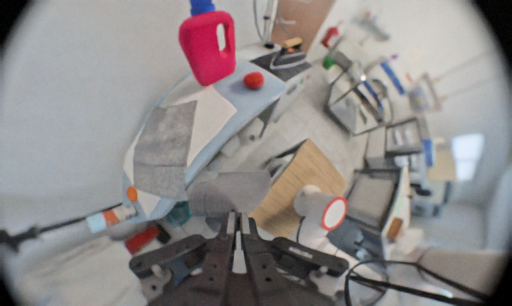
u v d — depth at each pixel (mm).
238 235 1144
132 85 166
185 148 282
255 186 223
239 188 176
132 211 236
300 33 450
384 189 568
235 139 833
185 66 316
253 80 262
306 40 588
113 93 111
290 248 55
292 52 279
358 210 806
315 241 252
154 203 277
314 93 1293
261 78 262
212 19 75
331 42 570
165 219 1113
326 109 1217
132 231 664
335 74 1376
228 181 215
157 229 999
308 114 1261
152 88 267
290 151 716
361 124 1312
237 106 307
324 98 1296
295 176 481
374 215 541
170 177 283
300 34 465
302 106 1265
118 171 310
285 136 1229
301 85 505
